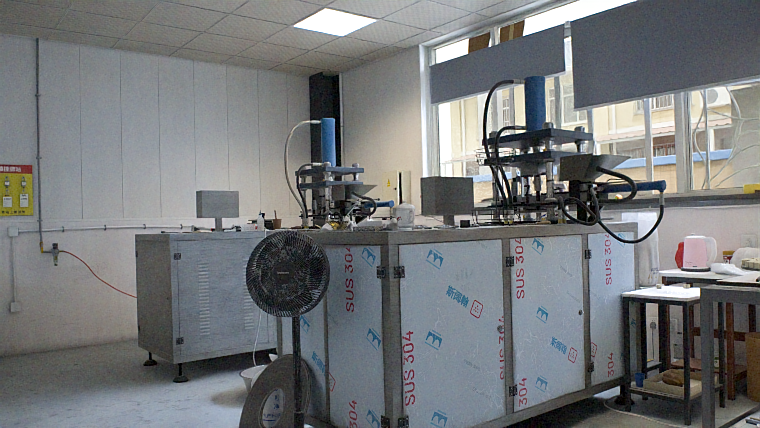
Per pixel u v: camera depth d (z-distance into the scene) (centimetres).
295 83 751.6
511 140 373.1
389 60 678.1
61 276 584.9
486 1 516.4
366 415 260.3
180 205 659.5
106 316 609.7
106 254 611.1
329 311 281.5
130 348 578.5
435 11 538.4
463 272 272.4
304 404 279.2
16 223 561.9
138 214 631.7
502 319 287.9
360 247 261.5
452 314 267.6
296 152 750.4
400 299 249.6
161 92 649.0
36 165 573.4
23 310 563.8
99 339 605.0
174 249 443.3
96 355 548.8
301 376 291.6
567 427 326.7
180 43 609.2
